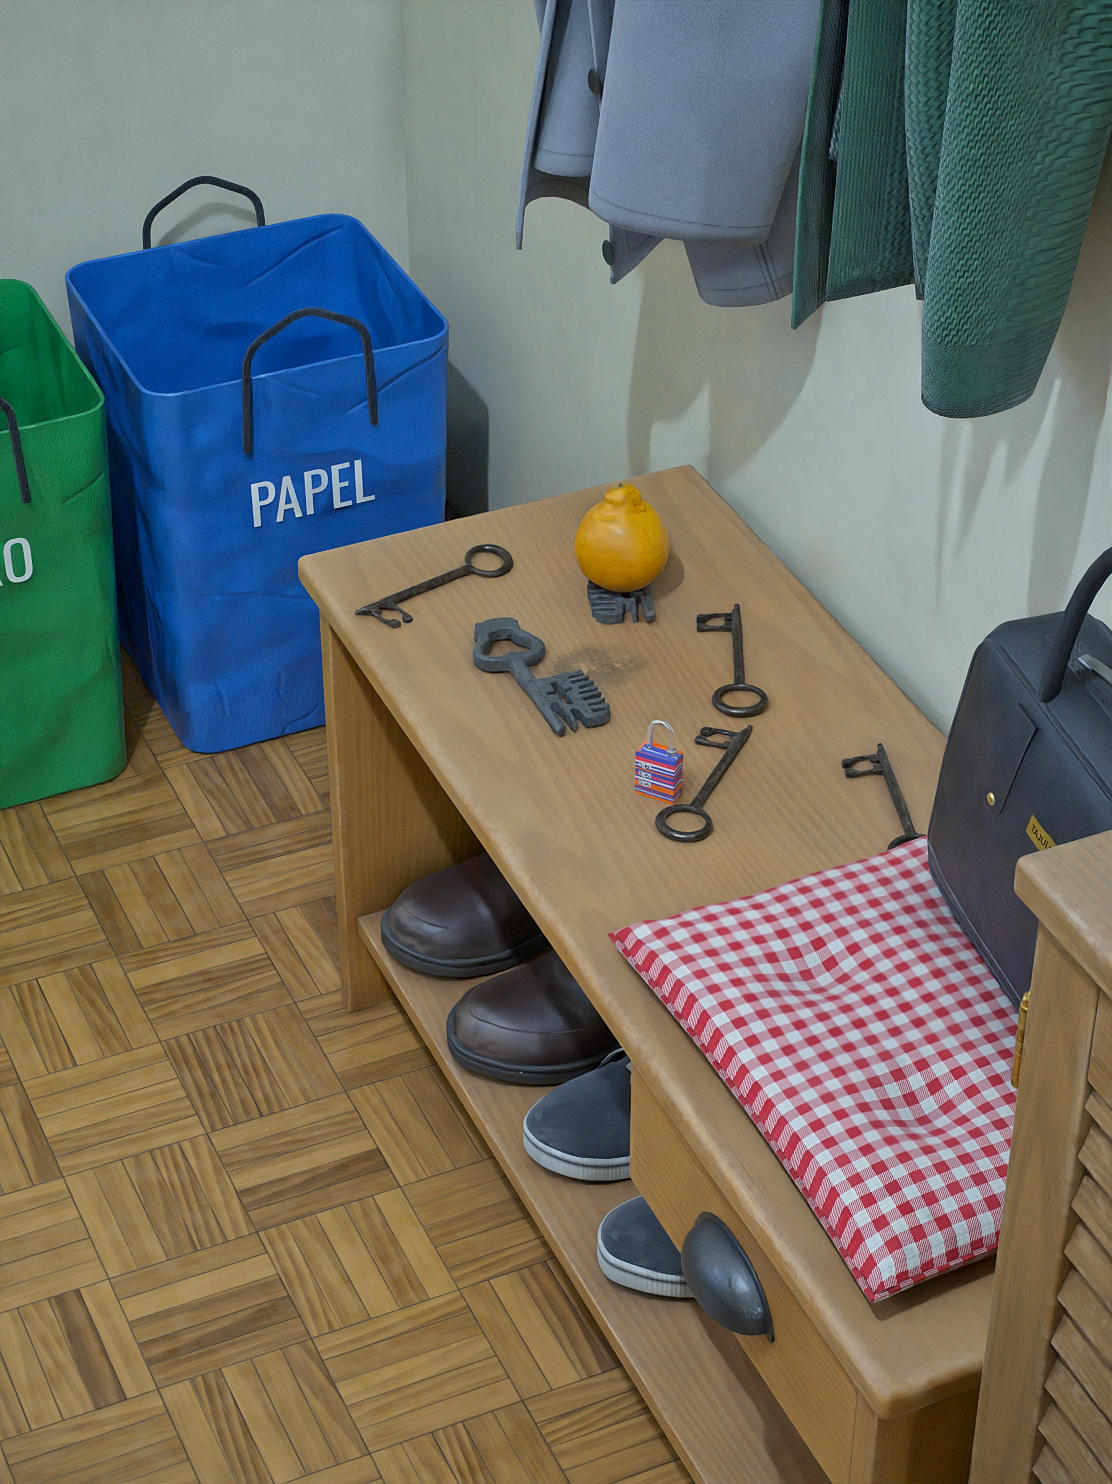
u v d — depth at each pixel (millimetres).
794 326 1784
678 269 2365
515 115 2603
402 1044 2494
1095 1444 1420
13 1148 2396
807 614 2223
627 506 2193
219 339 2861
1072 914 1292
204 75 2757
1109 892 1303
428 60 2769
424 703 2133
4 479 2542
